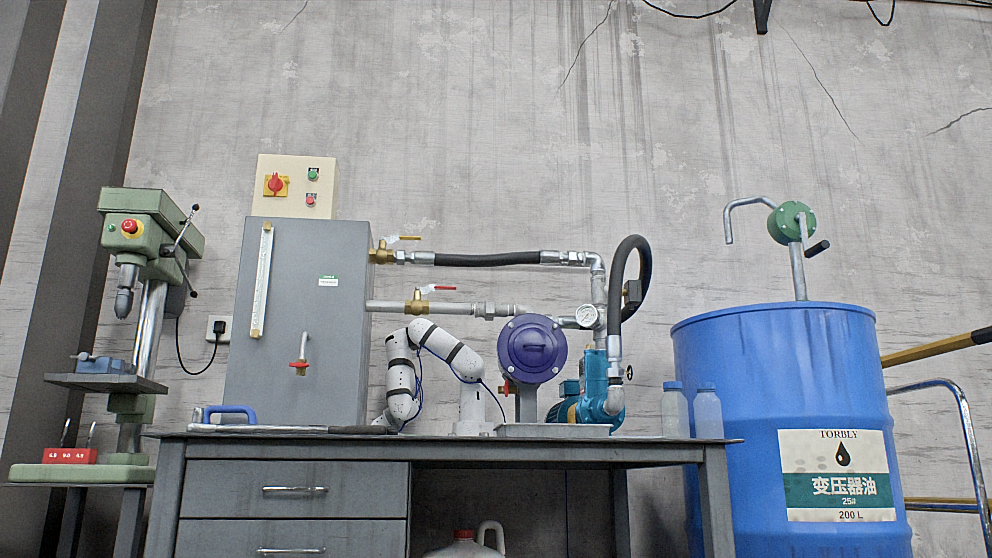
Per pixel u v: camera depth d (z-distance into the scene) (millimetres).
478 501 2199
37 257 2280
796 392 1724
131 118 2432
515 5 2799
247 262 1814
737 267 2551
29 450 2009
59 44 2524
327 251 1847
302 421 1707
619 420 1803
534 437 1418
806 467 1668
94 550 2037
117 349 2219
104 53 2423
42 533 1948
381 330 2333
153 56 2551
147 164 2421
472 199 2516
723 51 2843
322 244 1851
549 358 1827
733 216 2614
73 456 1676
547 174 2581
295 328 1775
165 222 1975
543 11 2805
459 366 2064
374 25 2696
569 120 2662
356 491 1380
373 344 2315
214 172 2439
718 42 2854
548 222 2522
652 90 2746
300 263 1829
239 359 1736
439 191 2512
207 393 2209
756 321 1807
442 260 1922
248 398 1710
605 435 1521
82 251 2203
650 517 2243
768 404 1738
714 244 2569
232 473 1364
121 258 1897
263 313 1759
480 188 2533
